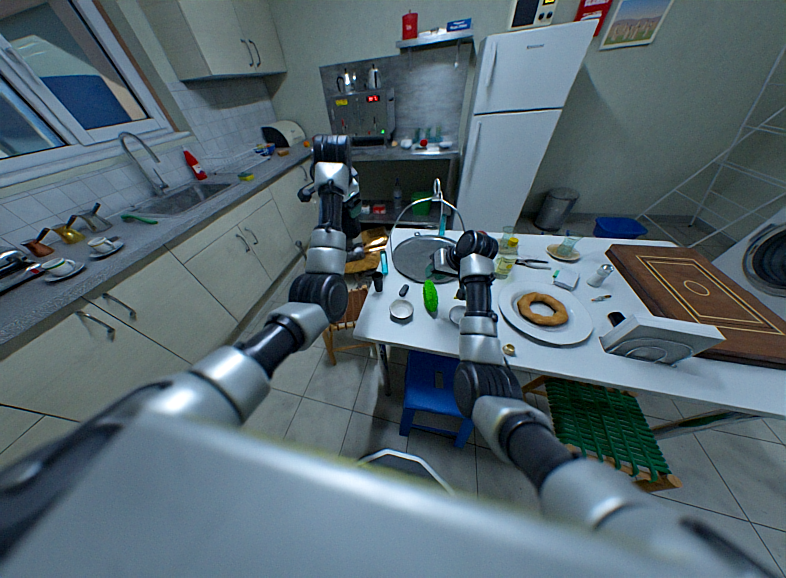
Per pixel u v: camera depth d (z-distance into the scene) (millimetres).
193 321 1248
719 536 126
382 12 1671
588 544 77
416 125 2115
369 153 1912
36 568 84
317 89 2120
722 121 1624
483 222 2011
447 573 74
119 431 172
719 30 1371
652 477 655
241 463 102
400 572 75
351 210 573
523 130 1485
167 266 1094
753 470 905
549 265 852
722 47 1410
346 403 1244
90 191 1176
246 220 1516
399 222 2298
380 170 2512
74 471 142
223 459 104
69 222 977
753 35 1354
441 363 916
